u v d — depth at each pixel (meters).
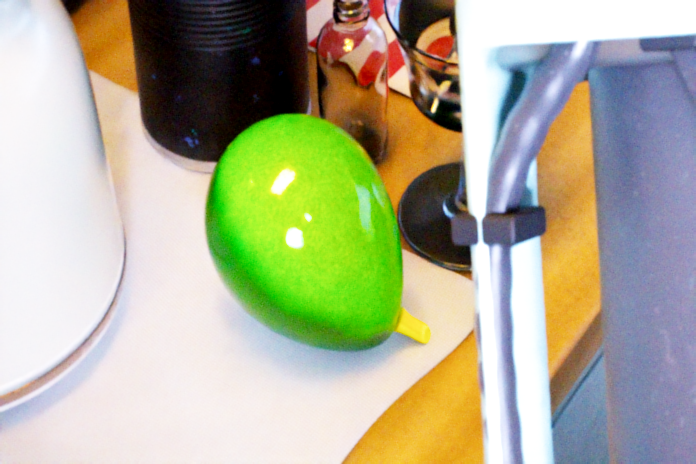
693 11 0.202
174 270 0.780
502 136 0.228
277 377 0.731
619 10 0.208
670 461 0.226
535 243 0.242
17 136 0.643
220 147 0.818
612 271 0.235
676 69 0.216
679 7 0.203
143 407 0.718
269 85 0.809
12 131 0.641
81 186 0.687
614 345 0.237
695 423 0.222
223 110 0.804
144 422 0.712
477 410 0.719
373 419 0.714
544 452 0.245
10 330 0.679
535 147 0.227
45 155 0.658
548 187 0.826
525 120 0.224
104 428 0.709
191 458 0.698
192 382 0.729
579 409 0.868
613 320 0.236
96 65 0.894
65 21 0.683
